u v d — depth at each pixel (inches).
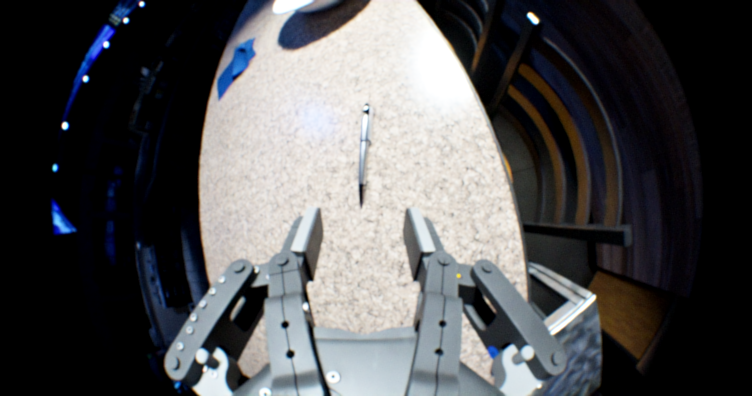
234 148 15.58
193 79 57.61
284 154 13.12
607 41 9.10
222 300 2.00
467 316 2.96
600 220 28.47
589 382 5.32
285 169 12.97
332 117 12.02
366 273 10.60
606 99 17.37
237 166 15.11
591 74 18.51
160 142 43.32
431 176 9.86
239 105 16.21
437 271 2.82
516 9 29.35
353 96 11.66
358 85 11.62
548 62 31.13
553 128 40.10
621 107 13.96
